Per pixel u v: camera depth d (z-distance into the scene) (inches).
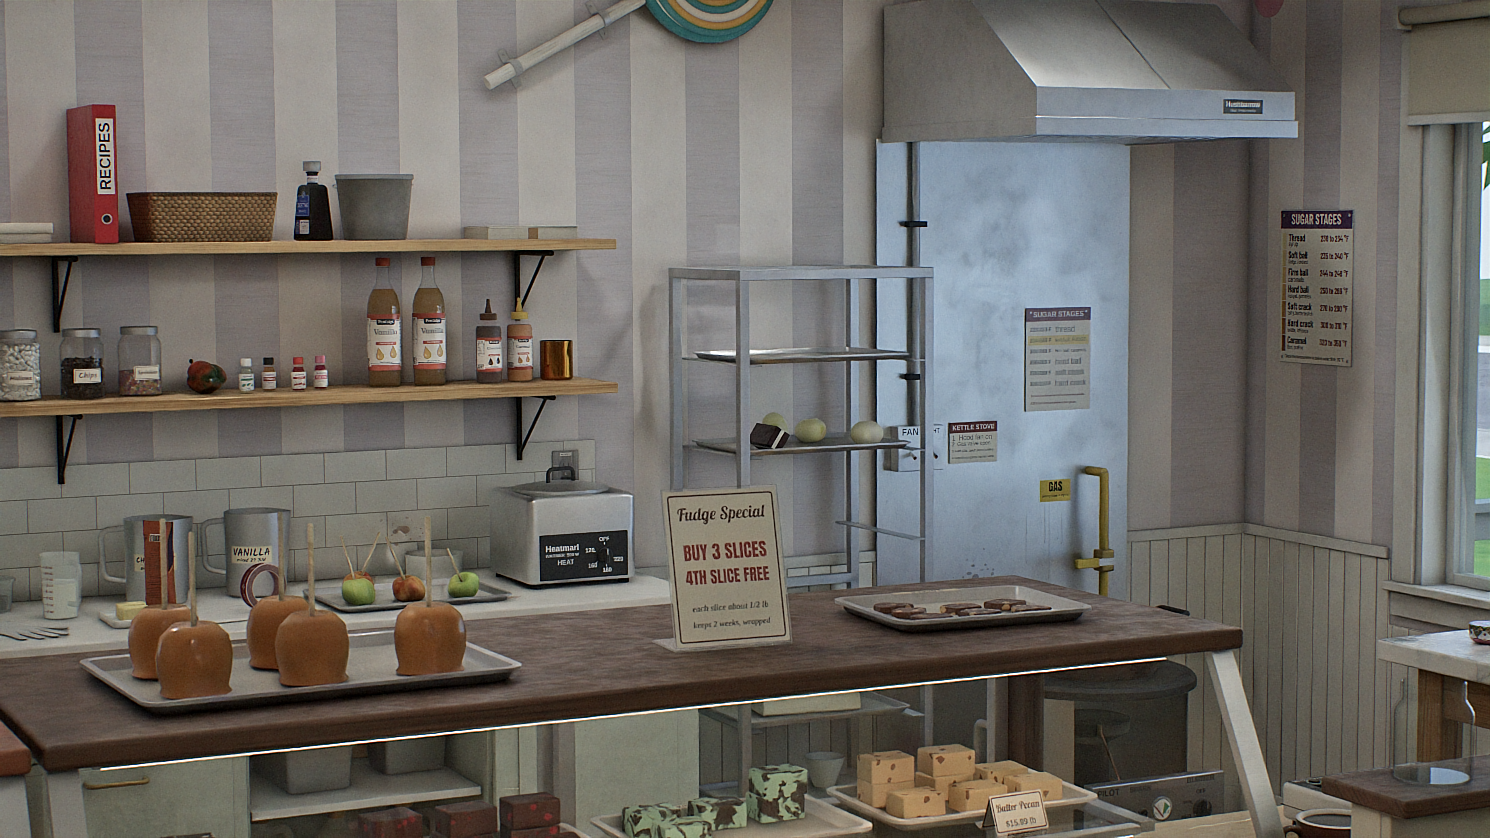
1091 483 266.03
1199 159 270.11
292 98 223.85
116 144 206.33
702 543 108.02
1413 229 249.20
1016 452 261.36
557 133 235.77
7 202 213.21
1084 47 234.16
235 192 212.72
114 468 218.81
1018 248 259.53
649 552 243.54
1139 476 269.68
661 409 242.95
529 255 235.42
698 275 234.32
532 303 235.93
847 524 248.68
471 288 233.03
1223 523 275.38
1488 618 242.14
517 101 233.69
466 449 233.70
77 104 215.26
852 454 250.21
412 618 100.29
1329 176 261.17
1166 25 242.60
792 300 248.64
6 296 213.77
